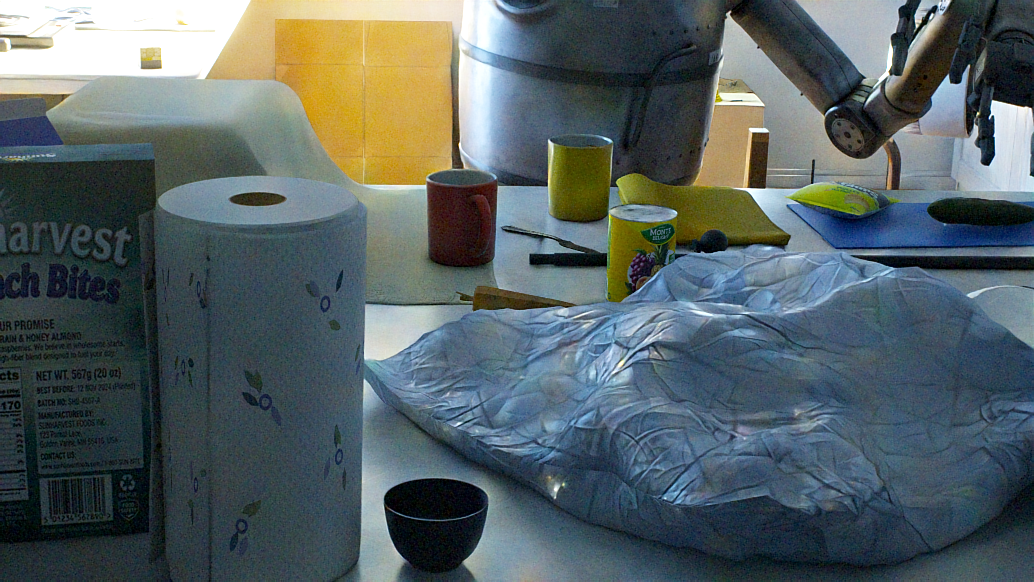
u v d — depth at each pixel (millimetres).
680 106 2679
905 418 1519
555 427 1520
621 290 1991
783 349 1533
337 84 6031
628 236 1970
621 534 1427
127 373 1363
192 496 1290
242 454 1272
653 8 2587
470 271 2110
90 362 1354
